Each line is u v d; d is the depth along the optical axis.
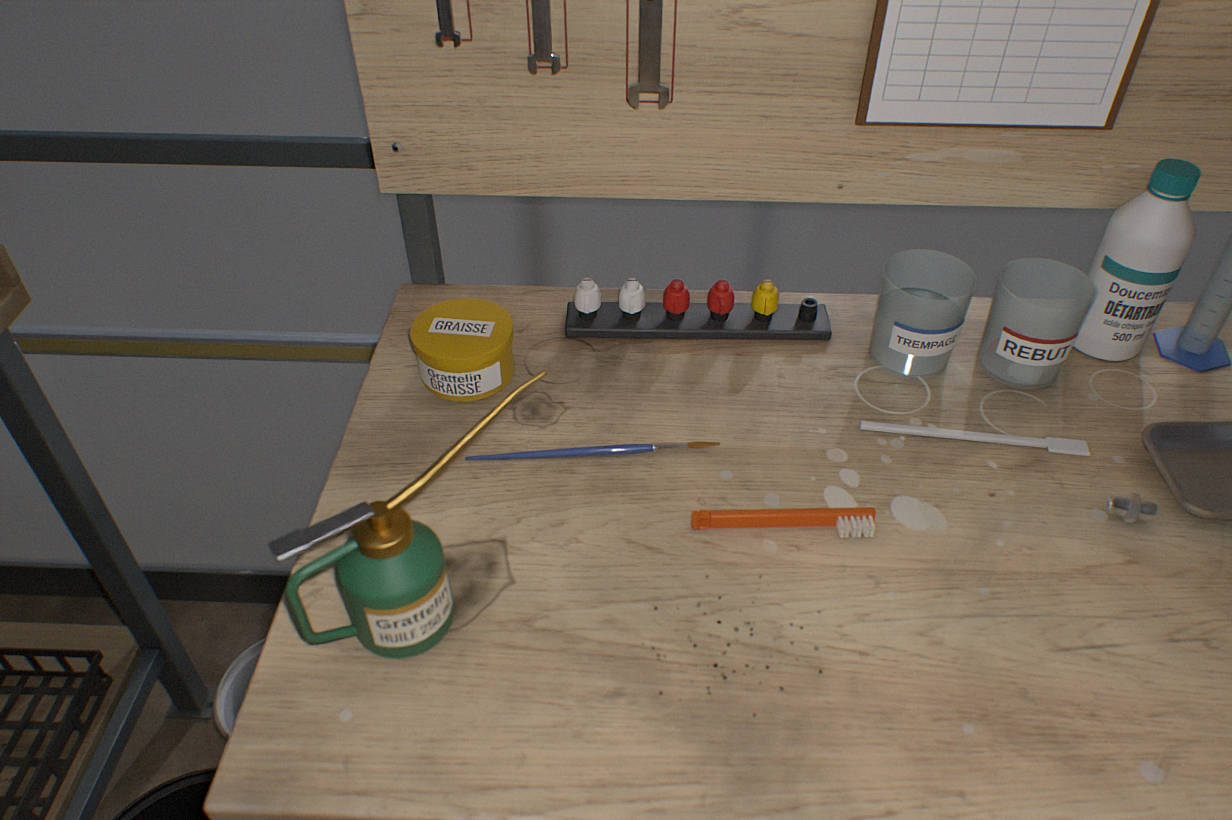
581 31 0.811
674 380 0.903
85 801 1.293
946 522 0.770
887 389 0.893
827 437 0.844
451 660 0.674
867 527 0.748
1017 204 0.905
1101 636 0.689
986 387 0.895
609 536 0.759
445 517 0.774
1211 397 0.885
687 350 0.937
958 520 0.772
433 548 0.649
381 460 0.823
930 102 0.823
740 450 0.832
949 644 0.684
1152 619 0.700
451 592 0.695
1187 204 0.834
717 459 0.824
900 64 0.802
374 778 0.609
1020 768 0.614
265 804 0.596
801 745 0.625
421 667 0.669
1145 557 0.743
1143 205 0.837
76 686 1.424
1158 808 0.594
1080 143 0.860
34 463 1.196
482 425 0.629
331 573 0.731
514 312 0.984
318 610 0.706
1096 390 0.892
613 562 0.739
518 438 0.843
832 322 0.971
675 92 0.844
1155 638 0.687
